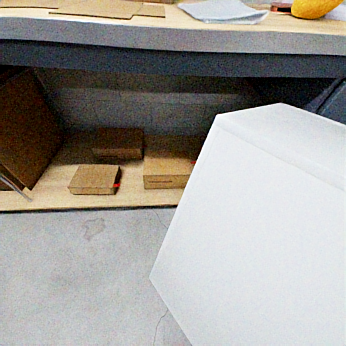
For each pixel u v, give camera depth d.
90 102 1.114
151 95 1.090
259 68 0.383
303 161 0.193
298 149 0.207
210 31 0.299
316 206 0.200
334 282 0.213
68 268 0.792
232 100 1.146
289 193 0.215
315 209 0.201
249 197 0.255
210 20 0.331
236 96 1.126
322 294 0.227
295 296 0.256
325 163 0.189
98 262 0.812
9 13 0.284
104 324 0.673
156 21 0.314
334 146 0.249
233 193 0.273
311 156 0.197
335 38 0.318
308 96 0.485
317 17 0.443
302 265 0.234
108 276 0.776
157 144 1.202
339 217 0.188
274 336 0.311
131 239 0.887
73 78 1.001
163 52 0.349
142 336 0.656
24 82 0.821
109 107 1.144
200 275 0.422
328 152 0.222
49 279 0.762
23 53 0.344
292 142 0.223
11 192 0.873
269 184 0.228
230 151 0.253
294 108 0.444
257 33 0.305
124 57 0.354
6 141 0.734
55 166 1.006
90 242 0.870
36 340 0.634
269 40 0.314
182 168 0.866
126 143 1.031
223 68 0.378
